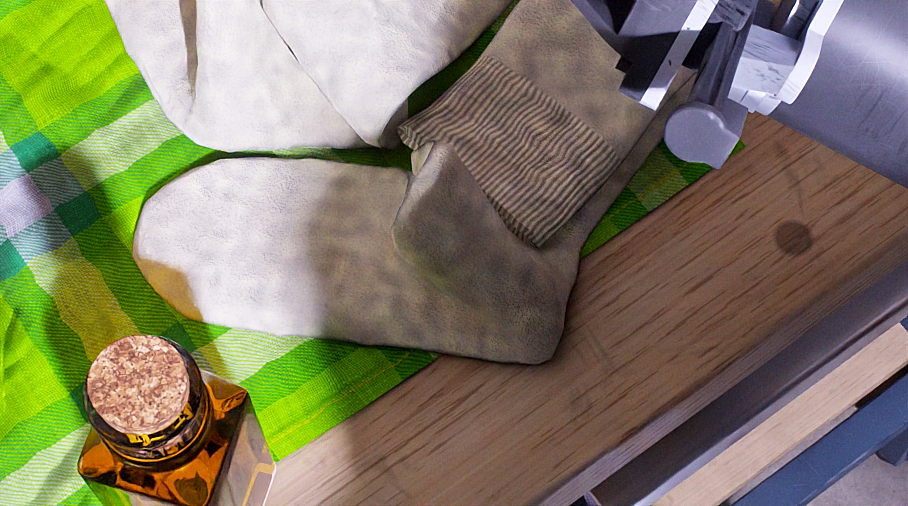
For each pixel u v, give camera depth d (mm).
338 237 521
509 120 534
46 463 501
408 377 513
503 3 564
